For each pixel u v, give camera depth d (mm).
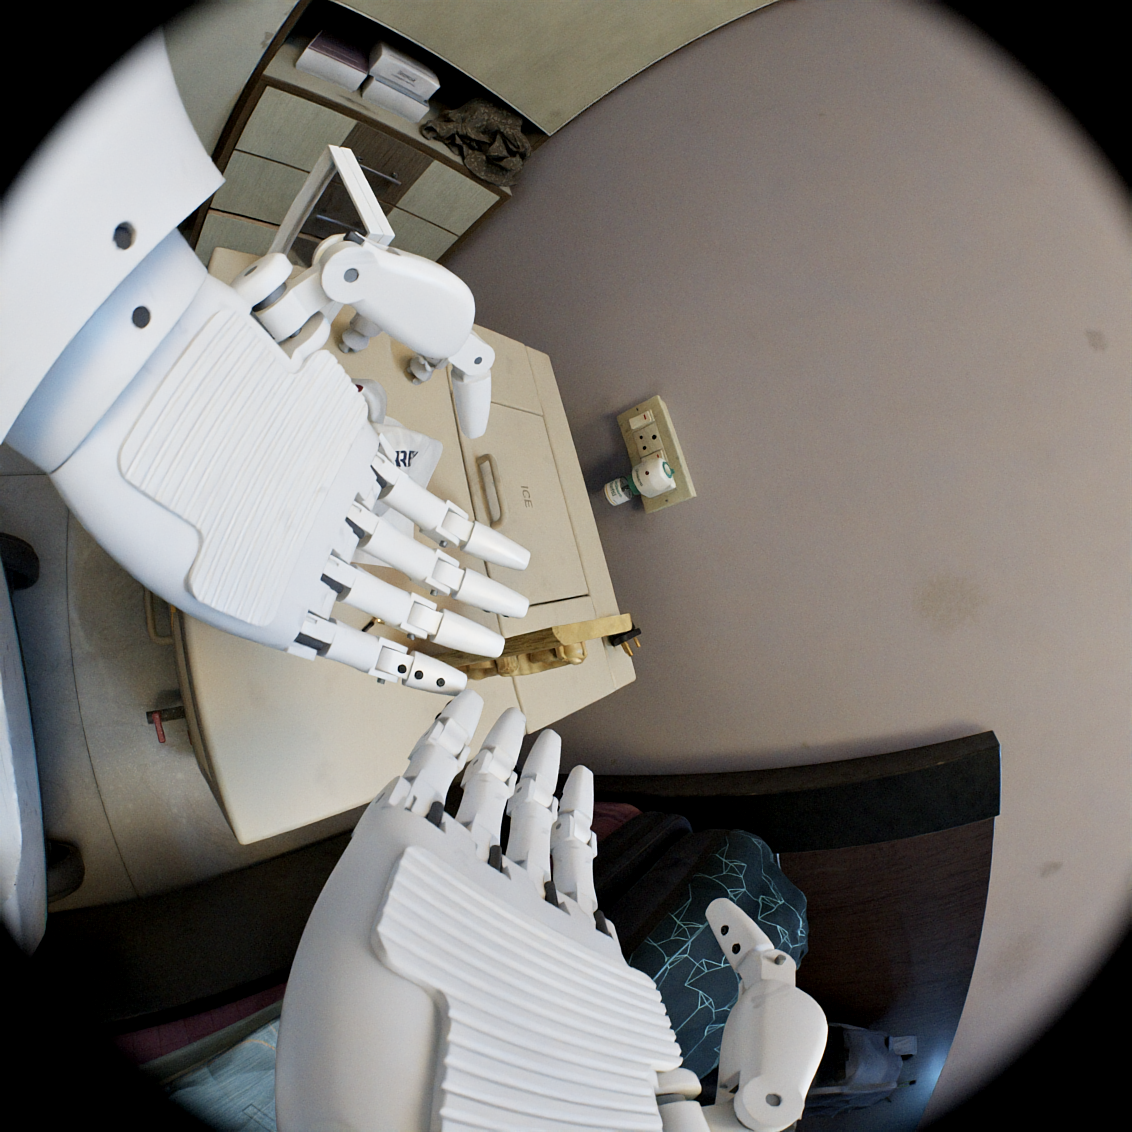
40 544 399
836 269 506
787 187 524
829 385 542
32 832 177
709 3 421
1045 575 364
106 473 51
